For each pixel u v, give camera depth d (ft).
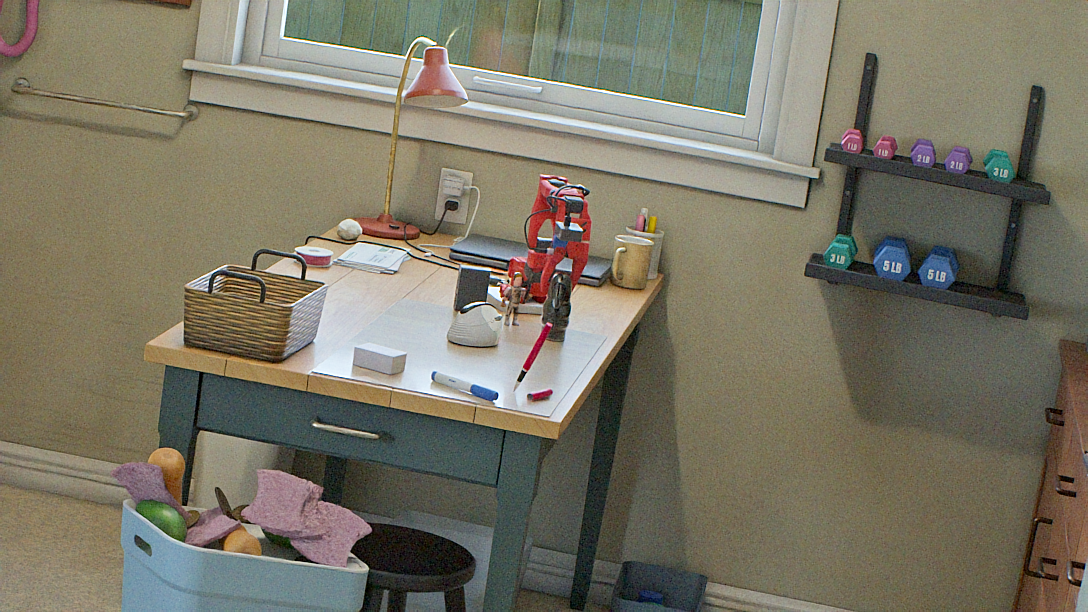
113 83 19.155
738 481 18.777
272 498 13.735
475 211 18.632
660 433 18.830
